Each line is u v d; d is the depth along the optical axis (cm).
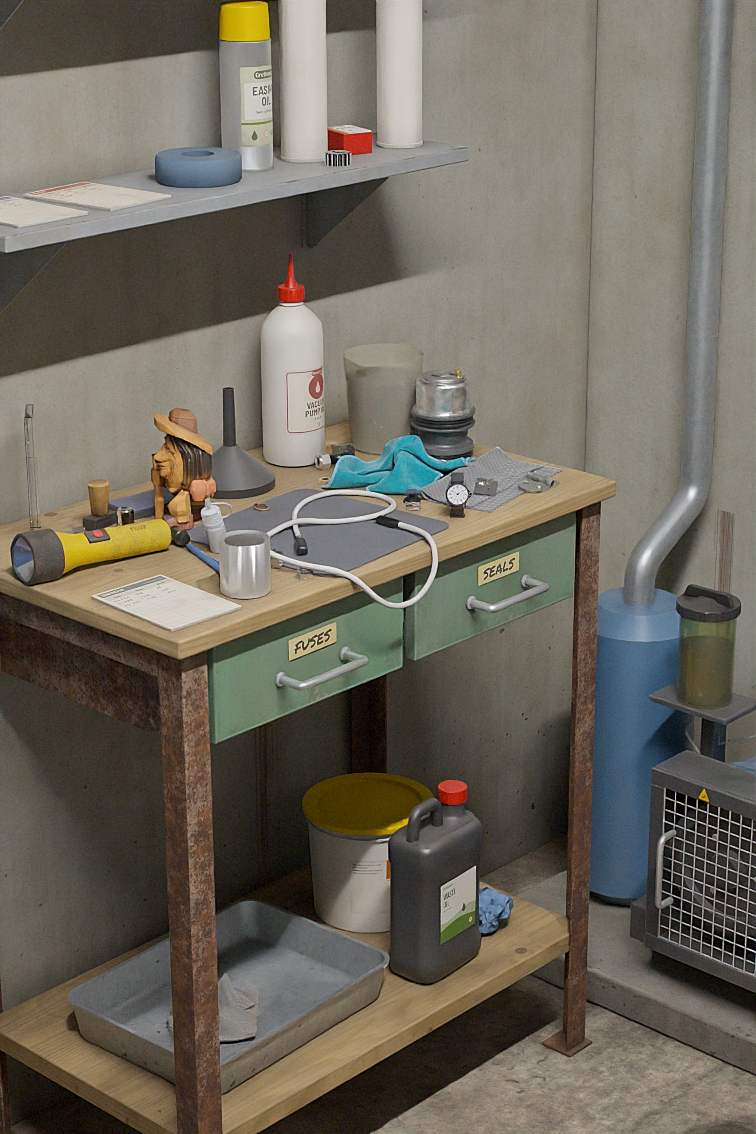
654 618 352.0
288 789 348.8
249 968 322.7
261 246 317.8
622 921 364.5
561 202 364.3
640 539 358.2
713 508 368.7
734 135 347.8
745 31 341.8
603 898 369.0
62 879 318.1
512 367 364.9
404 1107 326.2
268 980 319.6
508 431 368.0
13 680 302.9
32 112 283.5
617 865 363.9
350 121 325.0
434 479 307.6
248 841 344.8
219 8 302.0
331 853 329.5
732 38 343.7
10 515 296.0
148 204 277.0
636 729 355.4
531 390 369.9
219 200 282.6
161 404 310.9
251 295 318.6
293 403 313.7
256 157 296.6
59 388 297.0
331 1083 299.3
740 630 371.2
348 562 280.4
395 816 330.8
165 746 266.0
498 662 380.4
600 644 353.1
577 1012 338.3
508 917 337.1
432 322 348.1
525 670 386.5
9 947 313.7
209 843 270.6
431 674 368.0
